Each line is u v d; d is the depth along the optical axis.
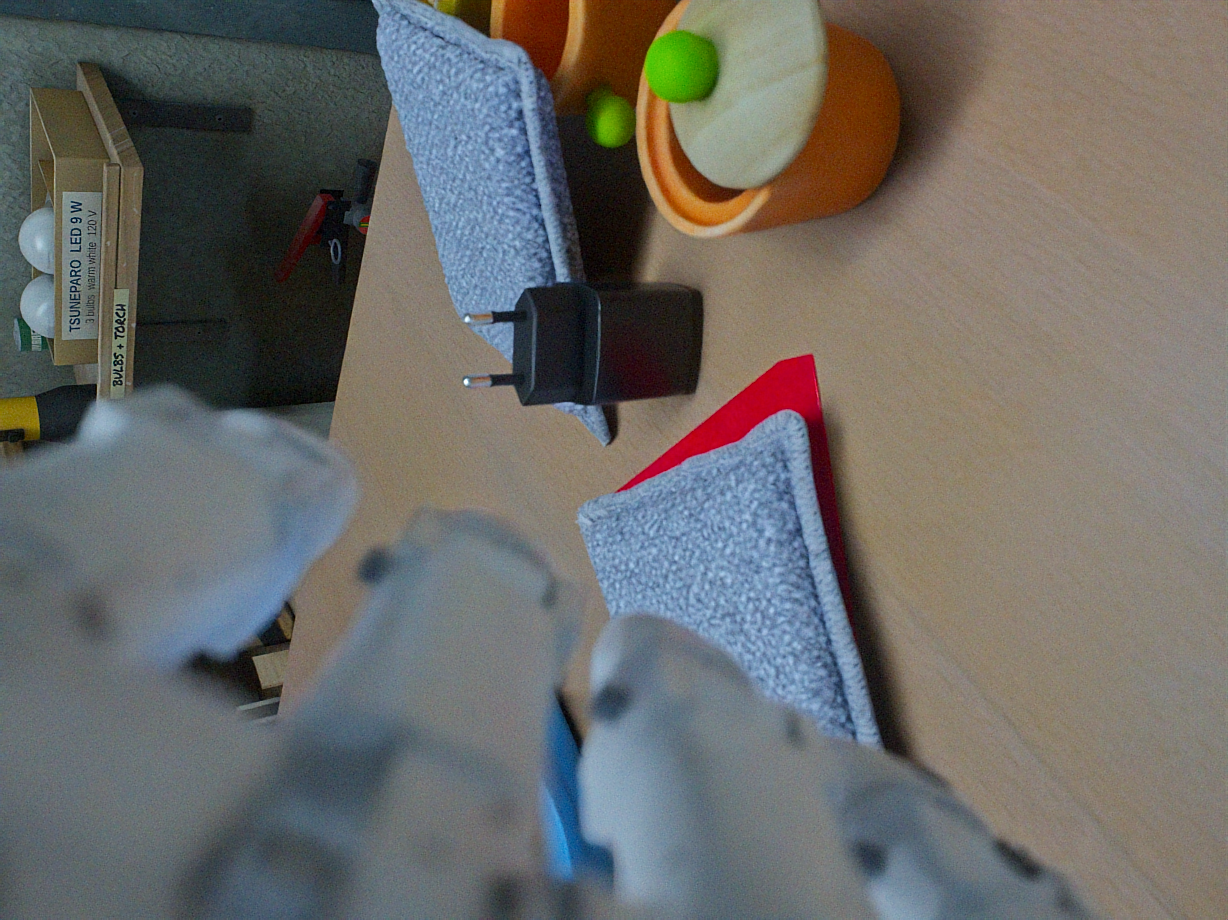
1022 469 0.242
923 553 0.267
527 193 0.317
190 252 1.137
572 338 0.309
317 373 1.334
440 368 0.483
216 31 0.986
